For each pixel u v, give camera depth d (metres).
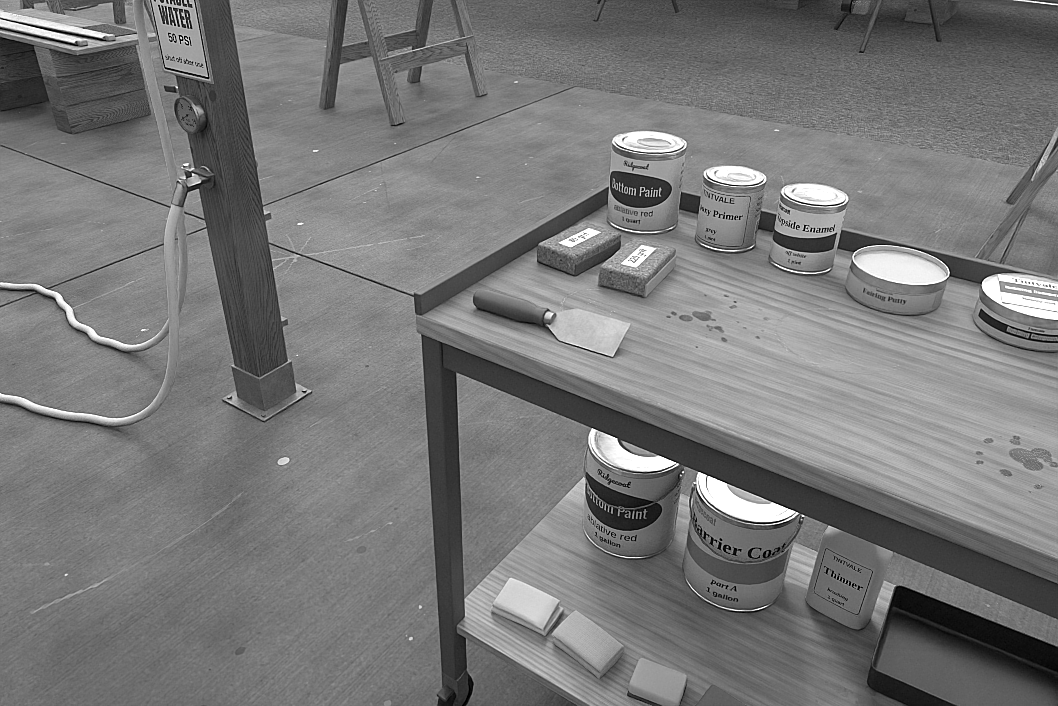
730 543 1.271
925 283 1.030
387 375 2.354
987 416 0.852
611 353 0.942
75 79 4.140
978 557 0.735
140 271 2.899
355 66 5.534
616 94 4.991
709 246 1.190
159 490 1.931
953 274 1.124
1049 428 0.836
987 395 0.885
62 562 1.737
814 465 0.784
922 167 3.919
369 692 1.480
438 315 1.021
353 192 3.567
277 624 1.606
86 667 1.518
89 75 4.191
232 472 1.988
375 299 2.741
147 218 3.301
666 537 1.439
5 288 2.764
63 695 1.469
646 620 1.324
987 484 0.761
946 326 1.010
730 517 1.251
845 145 4.193
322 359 2.423
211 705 1.455
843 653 1.274
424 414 2.197
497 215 3.365
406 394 2.275
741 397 0.877
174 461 2.021
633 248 1.123
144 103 4.478
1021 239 3.214
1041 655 1.245
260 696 1.471
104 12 7.122
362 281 2.852
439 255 3.036
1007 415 0.854
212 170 1.865
